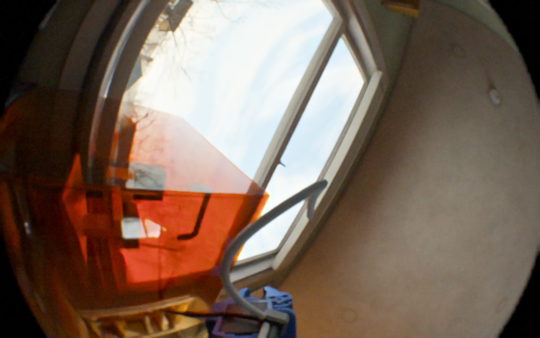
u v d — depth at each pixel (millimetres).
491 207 561
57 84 111
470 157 716
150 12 188
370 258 1143
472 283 544
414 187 1003
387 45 758
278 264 1083
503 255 382
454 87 767
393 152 1120
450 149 830
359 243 1217
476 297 466
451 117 814
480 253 565
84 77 144
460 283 624
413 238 962
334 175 922
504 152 482
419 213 959
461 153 769
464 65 659
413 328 763
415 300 837
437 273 782
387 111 1153
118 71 215
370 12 513
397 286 962
